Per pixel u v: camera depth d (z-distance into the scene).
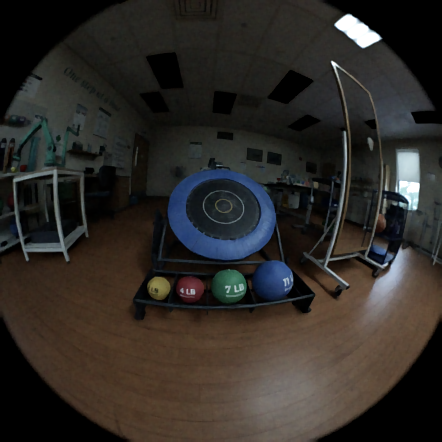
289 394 0.179
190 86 2.172
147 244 1.255
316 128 3.229
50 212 1.036
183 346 0.397
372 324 0.332
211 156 4.826
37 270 0.393
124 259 0.932
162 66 1.409
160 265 0.883
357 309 0.487
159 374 0.255
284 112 2.890
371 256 0.909
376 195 0.745
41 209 0.853
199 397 0.195
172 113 3.445
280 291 0.523
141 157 4.013
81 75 0.652
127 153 3.126
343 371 0.182
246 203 1.042
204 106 3.105
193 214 0.934
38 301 0.223
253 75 1.714
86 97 1.072
